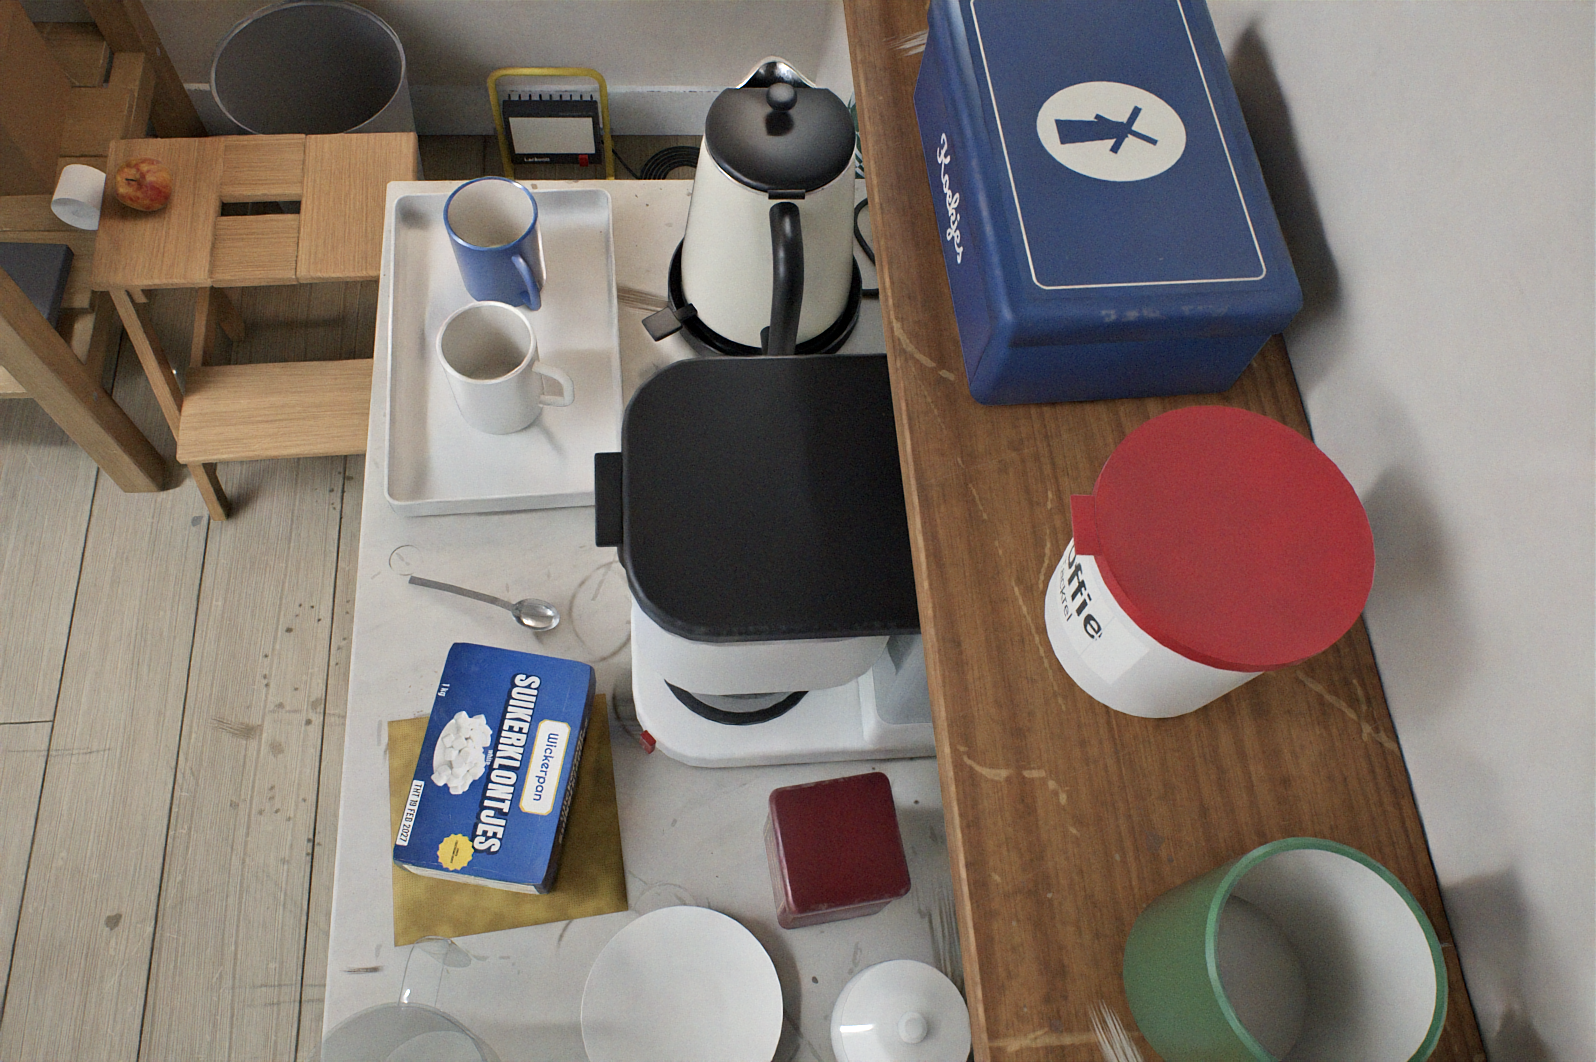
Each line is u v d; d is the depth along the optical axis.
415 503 0.980
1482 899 0.467
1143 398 0.576
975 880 0.477
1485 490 0.458
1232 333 0.524
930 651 0.520
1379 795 0.505
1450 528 0.479
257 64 1.979
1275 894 0.457
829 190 0.925
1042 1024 0.457
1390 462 0.517
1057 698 0.511
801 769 0.946
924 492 0.546
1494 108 0.446
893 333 0.581
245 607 1.894
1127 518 0.438
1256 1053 0.373
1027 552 0.538
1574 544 0.414
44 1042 1.624
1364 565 0.436
